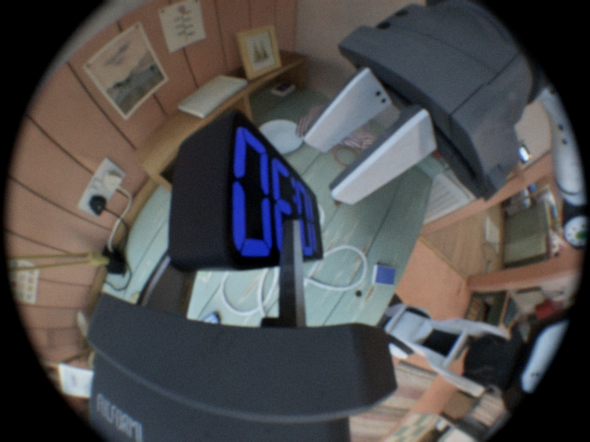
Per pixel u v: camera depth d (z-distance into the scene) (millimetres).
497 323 586
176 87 308
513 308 552
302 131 489
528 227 857
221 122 71
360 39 55
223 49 329
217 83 369
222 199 61
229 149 67
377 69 59
